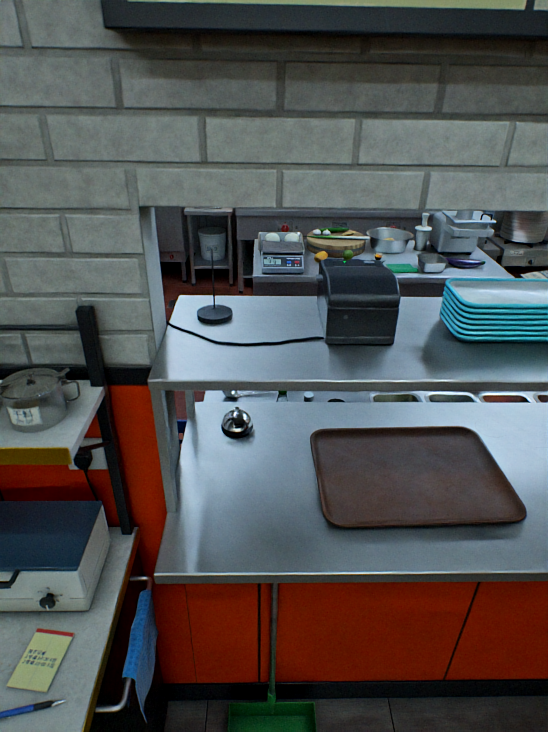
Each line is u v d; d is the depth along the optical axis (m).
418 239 3.166
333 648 1.489
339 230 3.237
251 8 0.620
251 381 0.872
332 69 0.716
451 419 1.349
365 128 0.757
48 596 0.946
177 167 0.783
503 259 4.665
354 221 4.235
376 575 0.935
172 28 0.630
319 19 0.627
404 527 1.026
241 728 1.554
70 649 0.928
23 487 1.127
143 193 0.800
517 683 1.606
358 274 0.969
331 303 0.933
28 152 0.766
